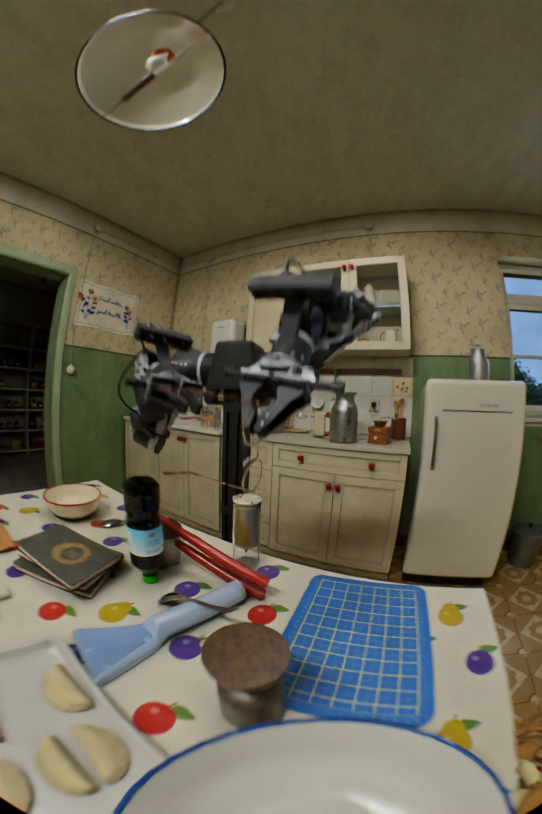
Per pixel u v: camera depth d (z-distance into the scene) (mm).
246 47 579
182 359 702
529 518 1310
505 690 104
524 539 1106
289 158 1433
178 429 2034
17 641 140
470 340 1625
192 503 1961
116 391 2307
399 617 307
